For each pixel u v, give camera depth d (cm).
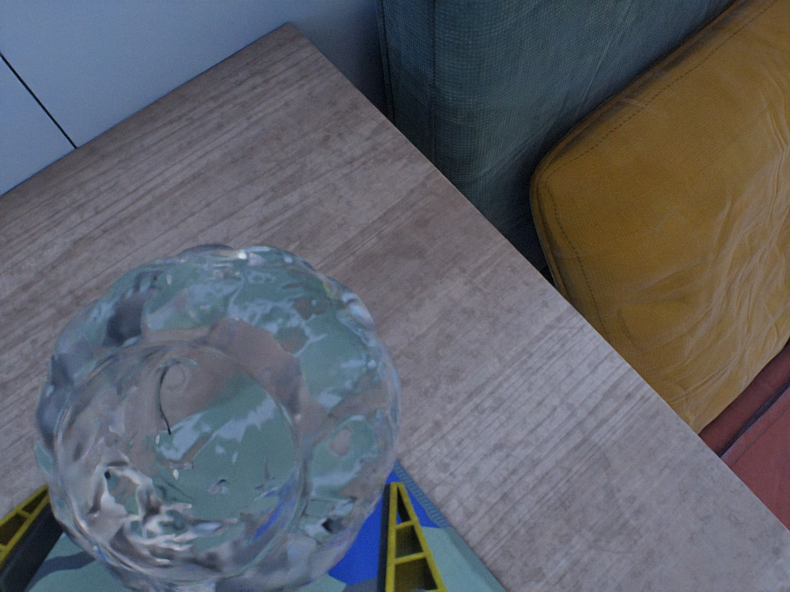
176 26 24.4
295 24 29.2
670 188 36.0
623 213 36.1
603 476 21.8
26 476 21.0
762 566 20.9
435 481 21.5
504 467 21.8
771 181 39.7
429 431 22.1
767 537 21.3
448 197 25.6
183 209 24.9
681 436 22.4
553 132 37.8
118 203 24.9
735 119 37.0
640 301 40.4
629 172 35.8
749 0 39.7
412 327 23.5
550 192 36.2
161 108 26.6
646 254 37.4
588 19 31.0
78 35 21.7
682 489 21.7
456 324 23.6
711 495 21.7
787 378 57.1
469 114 31.2
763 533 21.3
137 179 25.3
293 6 28.2
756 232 41.8
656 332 41.9
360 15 32.1
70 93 23.4
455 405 22.5
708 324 44.0
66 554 20.1
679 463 22.1
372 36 34.4
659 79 37.5
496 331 23.6
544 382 22.9
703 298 41.2
